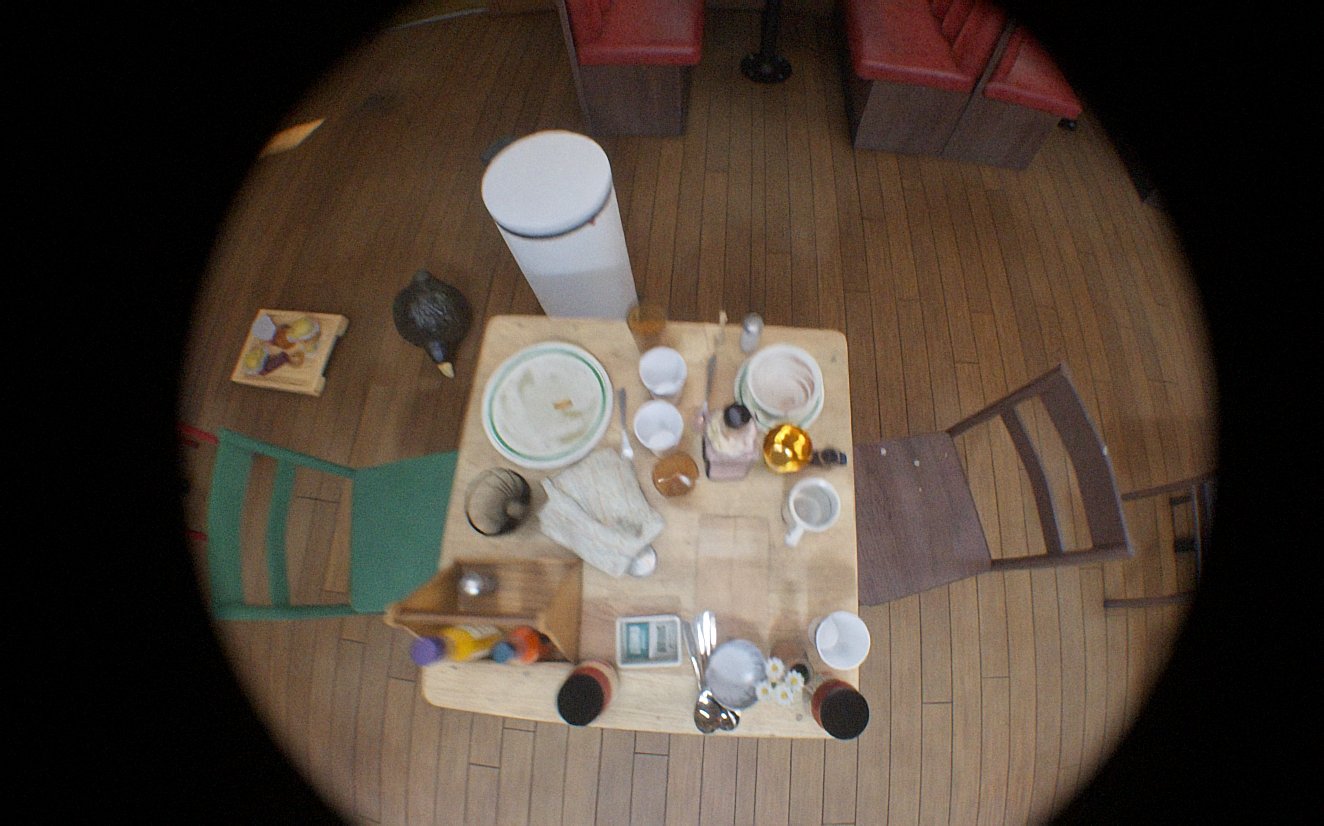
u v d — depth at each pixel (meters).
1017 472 1.614
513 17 2.456
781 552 0.807
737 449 0.674
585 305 1.442
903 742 1.353
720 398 0.893
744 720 0.726
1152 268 1.916
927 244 1.913
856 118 2.008
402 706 1.377
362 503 1.119
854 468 1.149
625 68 1.772
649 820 1.290
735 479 0.846
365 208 1.991
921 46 1.680
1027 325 1.798
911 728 1.366
